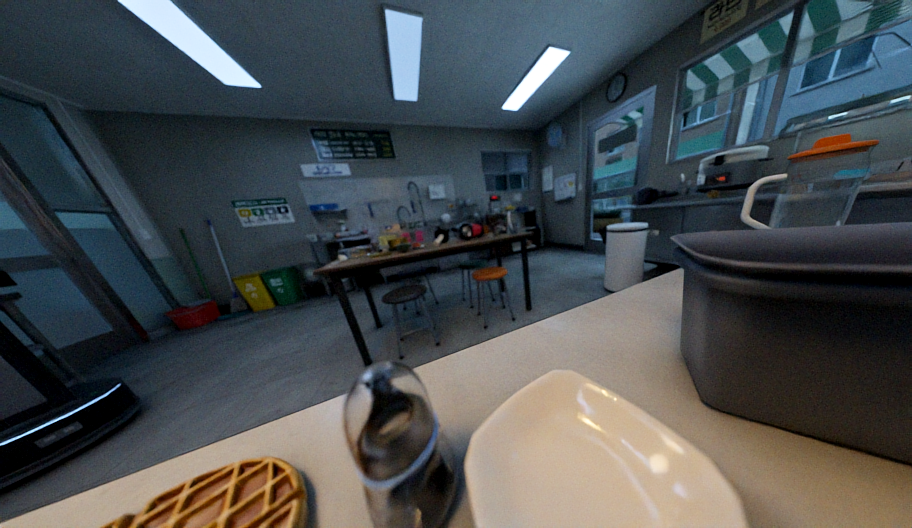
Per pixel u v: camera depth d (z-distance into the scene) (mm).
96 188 2248
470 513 129
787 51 1683
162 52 1798
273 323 2422
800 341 128
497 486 126
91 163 2246
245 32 1720
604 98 3076
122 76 1980
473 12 1798
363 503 141
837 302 113
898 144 1371
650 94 2557
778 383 141
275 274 2927
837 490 119
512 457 145
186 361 1814
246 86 2268
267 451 184
